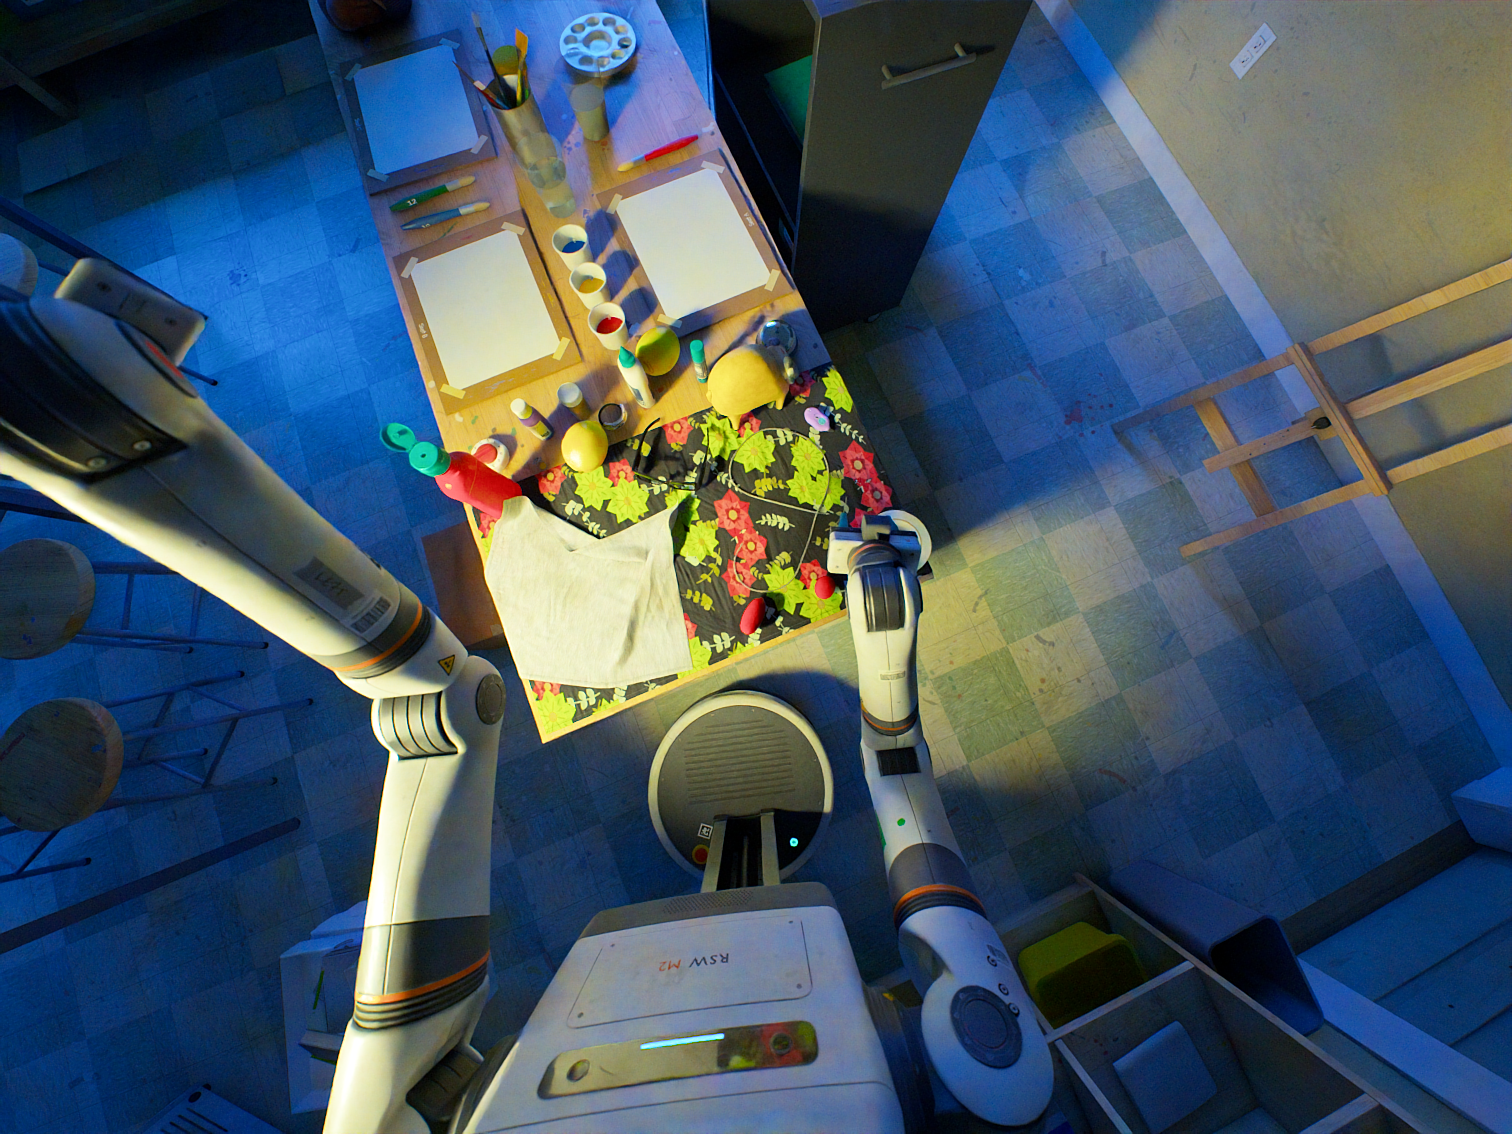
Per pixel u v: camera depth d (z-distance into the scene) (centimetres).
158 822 138.8
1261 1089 92.9
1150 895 125.7
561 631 75.6
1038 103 181.5
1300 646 150.7
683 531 78.4
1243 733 146.4
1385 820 142.9
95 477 20.2
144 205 170.9
